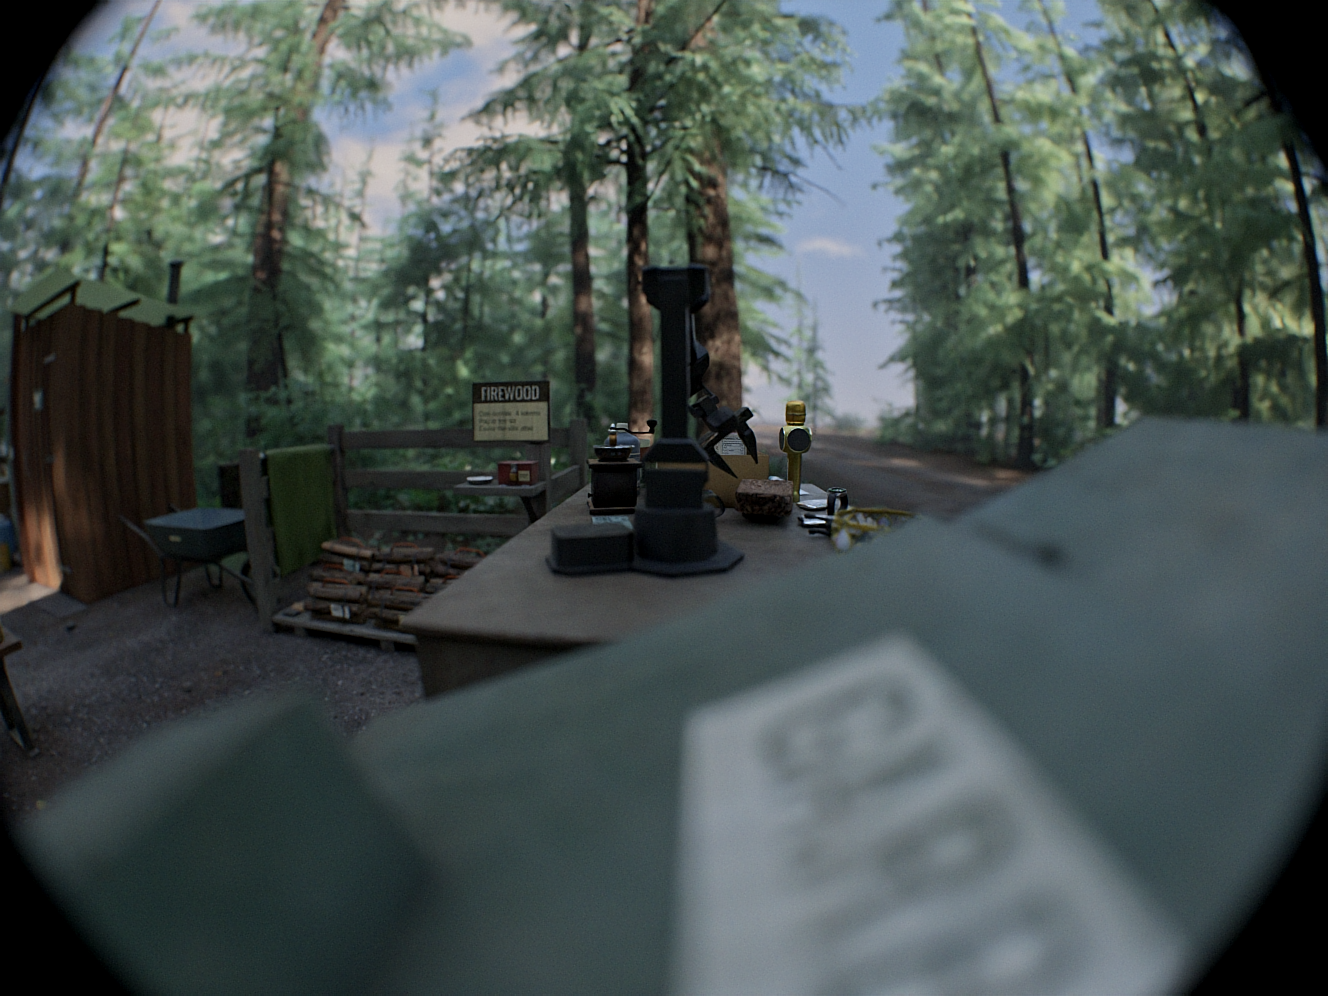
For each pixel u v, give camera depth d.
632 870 0.142
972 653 0.174
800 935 0.095
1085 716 0.113
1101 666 0.126
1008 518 0.312
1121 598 0.175
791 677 0.222
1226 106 3.953
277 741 0.133
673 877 0.133
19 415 2.040
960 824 0.106
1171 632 0.116
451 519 3.116
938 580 0.241
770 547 0.881
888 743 0.152
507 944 0.120
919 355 18.962
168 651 1.933
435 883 0.158
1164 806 0.069
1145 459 0.269
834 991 0.075
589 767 0.214
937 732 0.145
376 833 0.151
